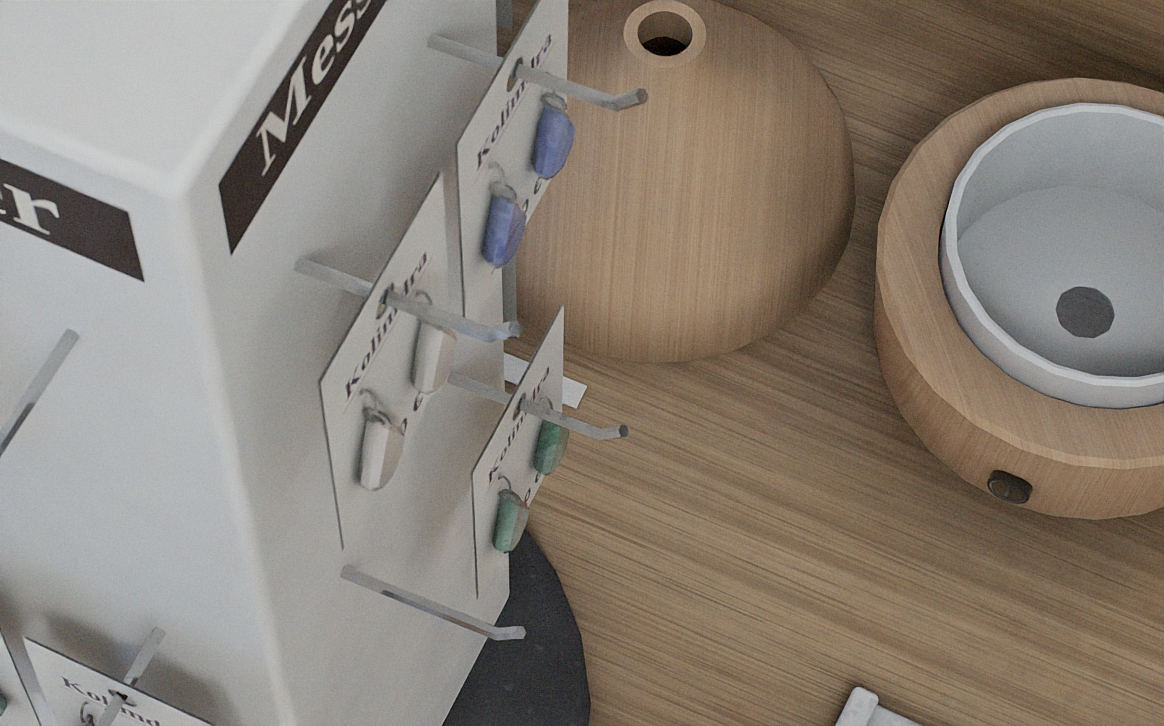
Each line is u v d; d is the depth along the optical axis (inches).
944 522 33.51
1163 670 32.64
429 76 21.04
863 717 31.67
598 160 33.33
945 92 36.38
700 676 32.55
